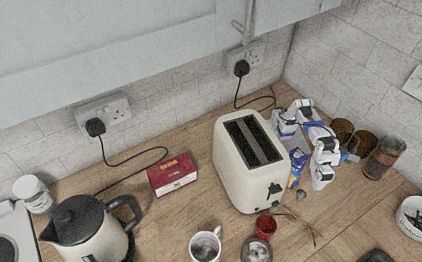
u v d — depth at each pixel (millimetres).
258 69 1151
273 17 522
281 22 543
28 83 356
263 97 1216
